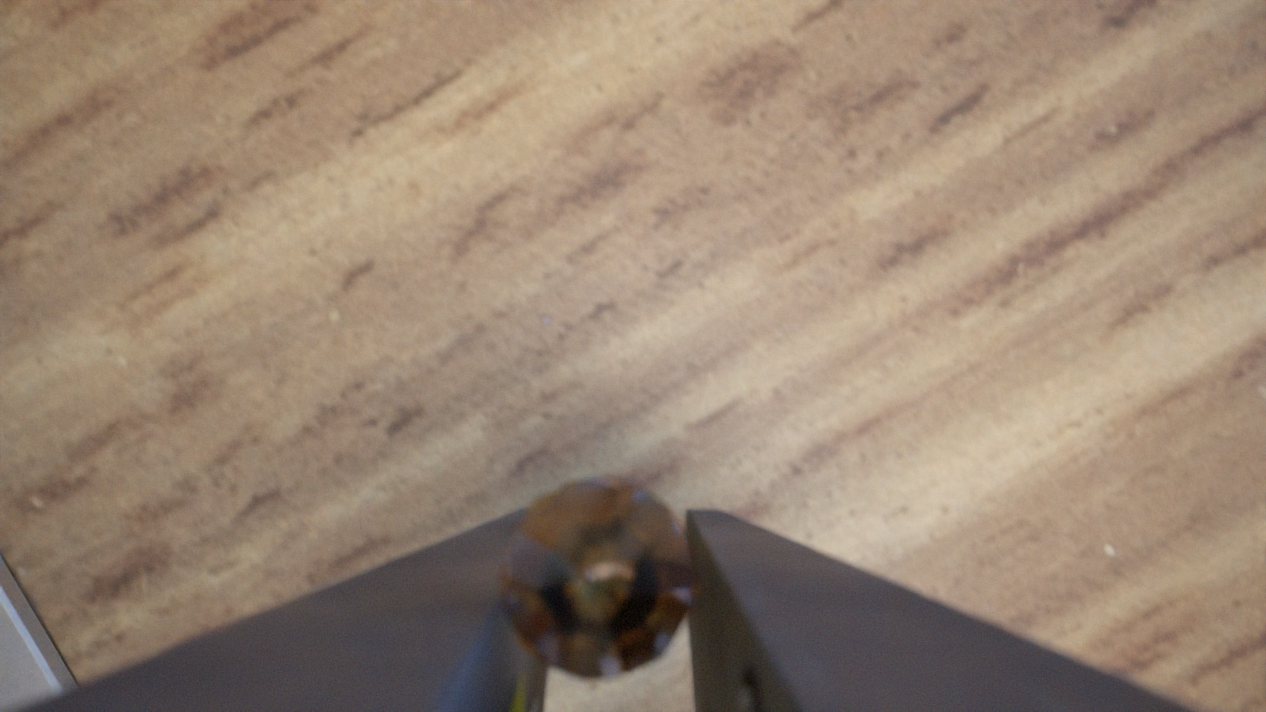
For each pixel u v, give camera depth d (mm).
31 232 252
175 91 253
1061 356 254
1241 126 255
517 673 82
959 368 254
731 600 75
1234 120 255
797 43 254
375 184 253
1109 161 255
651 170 254
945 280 254
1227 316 255
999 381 254
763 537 102
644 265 254
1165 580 255
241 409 253
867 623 64
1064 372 254
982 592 254
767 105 254
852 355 254
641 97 254
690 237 254
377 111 253
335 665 53
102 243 252
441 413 253
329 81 253
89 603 252
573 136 253
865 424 254
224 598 252
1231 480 255
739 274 254
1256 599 255
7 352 252
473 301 253
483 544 96
